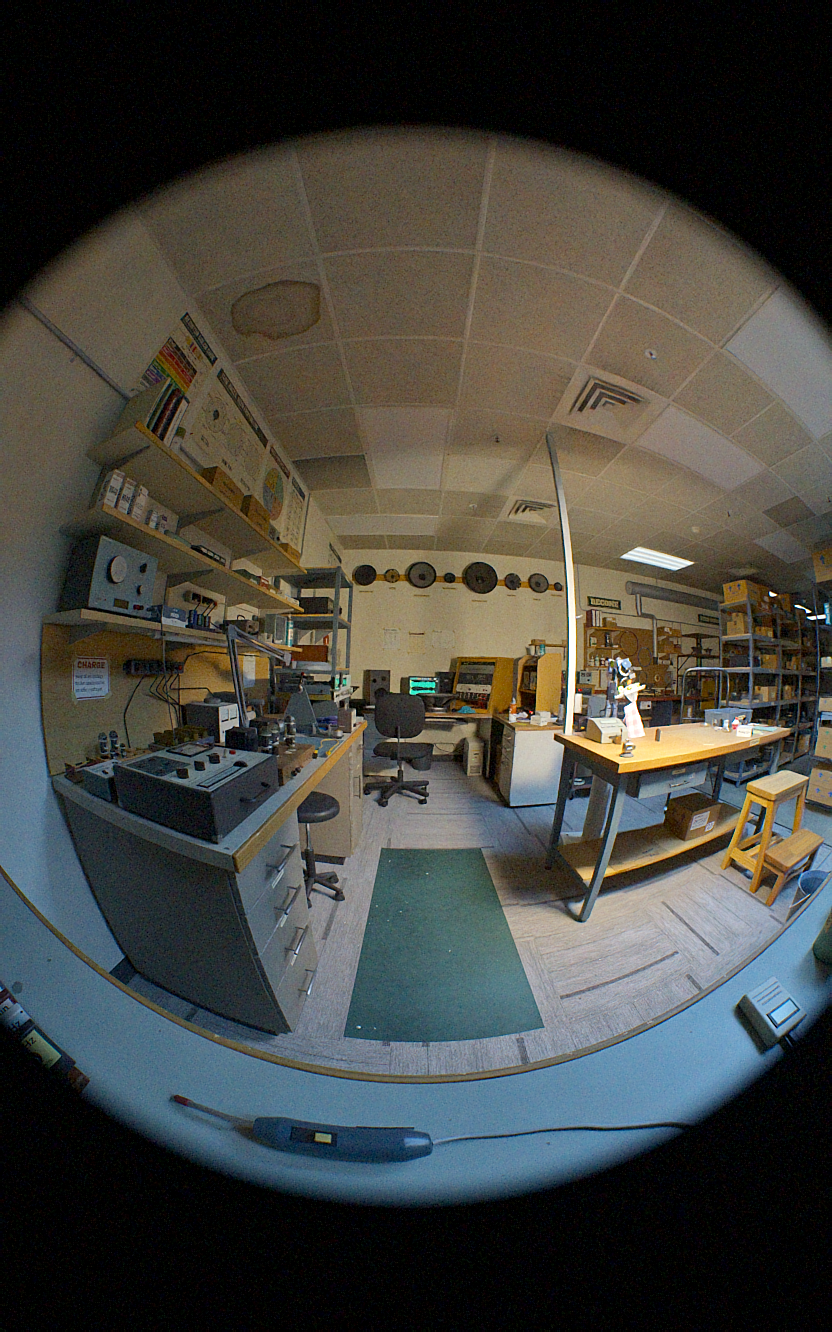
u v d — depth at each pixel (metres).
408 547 4.670
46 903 0.320
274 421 1.806
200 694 1.493
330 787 1.934
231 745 0.953
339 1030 0.625
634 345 0.803
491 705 3.920
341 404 1.715
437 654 4.759
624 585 4.719
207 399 1.097
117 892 0.531
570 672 1.847
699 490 1.893
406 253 0.547
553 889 1.581
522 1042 0.530
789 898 0.513
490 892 1.638
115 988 0.110
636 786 1.241
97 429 0.533
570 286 0.584
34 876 0.323
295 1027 0.598
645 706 3.994
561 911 1.349
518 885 1.685
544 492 2.768
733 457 1.240
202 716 1.309
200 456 1.229
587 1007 0.621
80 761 0.663
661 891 1.241
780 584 2.997
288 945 0.708
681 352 0.673
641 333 0.696
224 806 0.569
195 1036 0.107
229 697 1.529
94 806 0.513
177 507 1.106
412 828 2.583
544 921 1.291
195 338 0.760
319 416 1.824
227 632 1.153
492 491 2.899
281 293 0.708
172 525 1.163
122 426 0.588
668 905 1.088
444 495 3.071
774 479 1.134
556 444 1.981
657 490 2.182
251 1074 0.087
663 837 1.533
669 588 4.701
